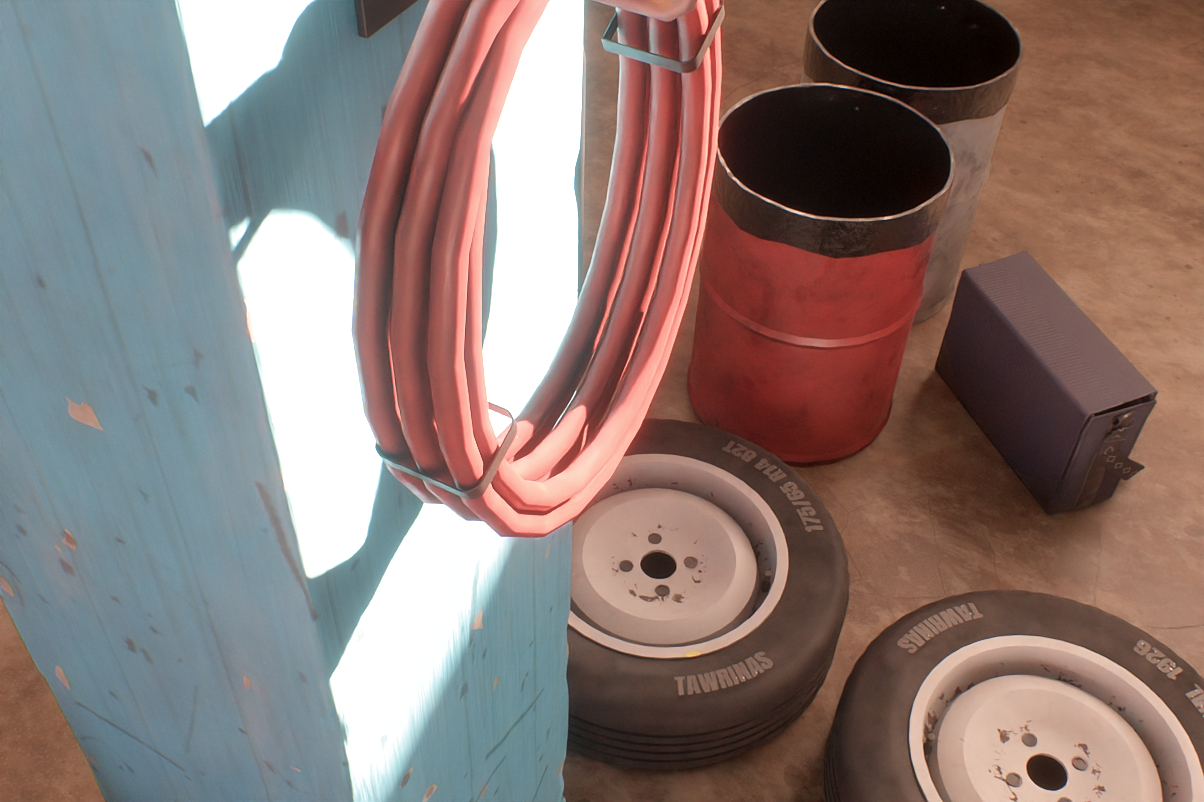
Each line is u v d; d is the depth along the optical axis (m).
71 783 1.823
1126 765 1.734
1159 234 2.816
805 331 2.065
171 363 0.576
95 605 0.812
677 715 1.749
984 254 2.746
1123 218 2.853
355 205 0.570
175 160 0.478
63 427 0.669
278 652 0.724
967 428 2.378
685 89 0.663
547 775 1.248
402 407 0.536
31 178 0.533
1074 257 2.749
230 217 0.494
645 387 0.725
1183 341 2.569
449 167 0.474
